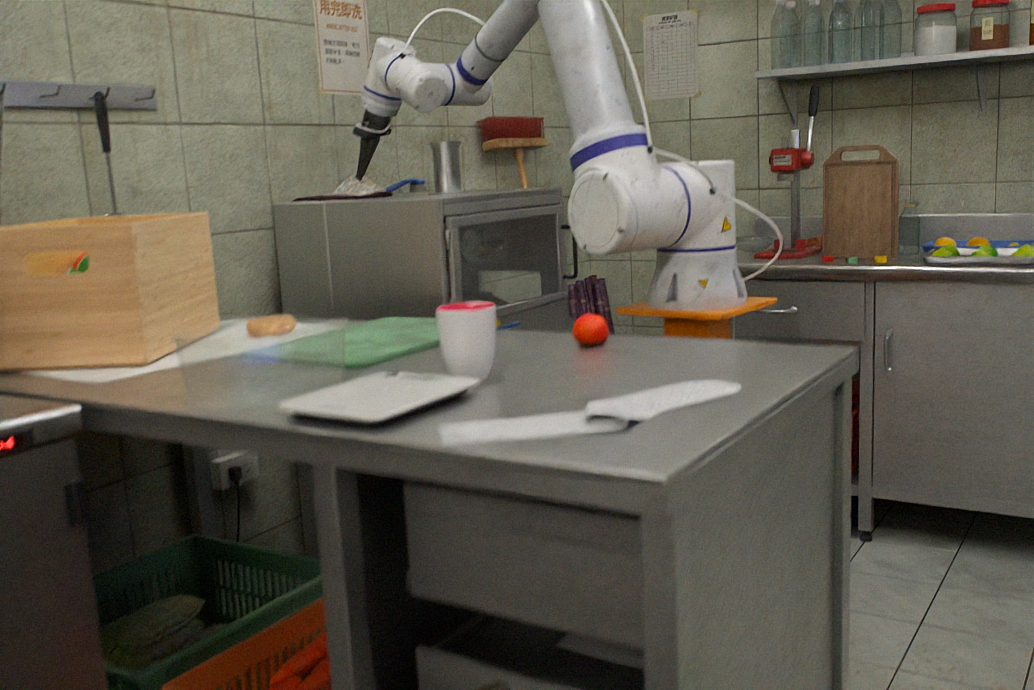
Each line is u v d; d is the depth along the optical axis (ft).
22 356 5.321
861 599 8.504
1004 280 8.563
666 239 6.231
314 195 8.692
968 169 10.394
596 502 3.218
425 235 7.224
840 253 9.896
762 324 9.813
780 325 9.718
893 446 9.431
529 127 11.074
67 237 5.201
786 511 4.289
